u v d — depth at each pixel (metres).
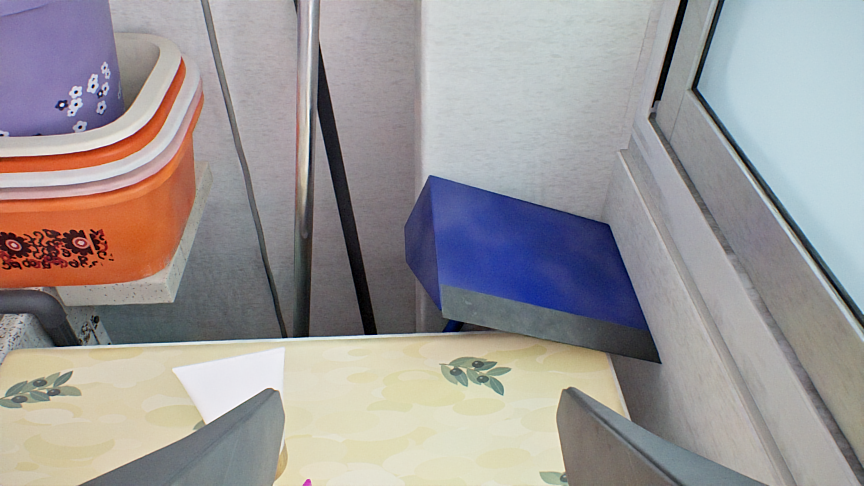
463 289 0.627
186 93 0.796
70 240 0.750
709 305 0.580
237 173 1.048
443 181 0.745
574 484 0.133
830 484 0.422
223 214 1.102
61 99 0.686
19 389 0.615
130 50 0.850
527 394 0.620
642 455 0.097
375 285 1.236
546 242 0.735
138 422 0.592
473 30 0.669
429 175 0.744
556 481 0.554
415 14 0.813
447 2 0.648
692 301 0.596
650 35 0.682
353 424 0.593
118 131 0.678
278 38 0.902
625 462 0.102
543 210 0.781
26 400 0.607
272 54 0.917
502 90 0.717
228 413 0.119
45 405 0.605
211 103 0.962
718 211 0.574
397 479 0.554
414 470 0.560
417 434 0.586
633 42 0.688
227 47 0.906
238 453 0.113
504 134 0.755
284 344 0.661
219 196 1.076
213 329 1.293
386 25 0.898
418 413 0.603
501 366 0.644
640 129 0.729
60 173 0.668
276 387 0.491
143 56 0.852
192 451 0.098
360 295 1.055
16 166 0.663
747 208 0.526
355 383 0.627
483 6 0.653
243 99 0.961
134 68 0.864
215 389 0.476
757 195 0.511
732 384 0.529
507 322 0.617
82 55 0.685
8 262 0.772
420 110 0.742
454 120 0.739
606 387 0.627
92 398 0.611
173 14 0.872
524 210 0.765
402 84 0.959
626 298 0.716
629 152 0.770
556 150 0.775
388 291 1.249
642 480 0.095
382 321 1.306
